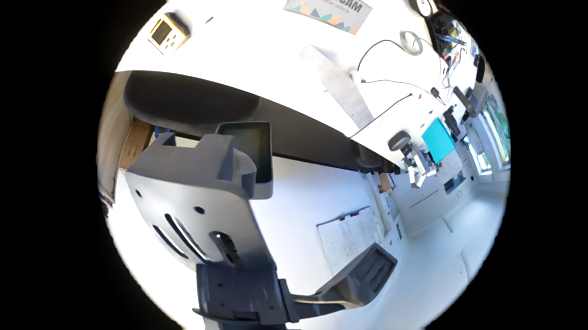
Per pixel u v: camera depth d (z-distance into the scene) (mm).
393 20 163
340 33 217
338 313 941
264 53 230
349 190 2833
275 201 1525
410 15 124
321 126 1735
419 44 166
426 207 4422
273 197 1537
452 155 2424
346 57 281
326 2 109
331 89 172
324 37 225
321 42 236
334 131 1901
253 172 72
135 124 494
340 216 2162
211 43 159
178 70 165
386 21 172
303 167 2201
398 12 131
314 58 210
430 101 529
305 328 617
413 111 584
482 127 1224
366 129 623
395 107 523
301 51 243
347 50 262
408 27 169
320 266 1359
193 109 245
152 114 159
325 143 2106
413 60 285
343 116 490
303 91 355
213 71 218
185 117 230
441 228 3038
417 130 825
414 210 4859
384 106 502
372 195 4112
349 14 131
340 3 110
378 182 4515
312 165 2395
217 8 92
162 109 181
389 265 59
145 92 127
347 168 3324
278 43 218
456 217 2615
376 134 694
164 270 326
